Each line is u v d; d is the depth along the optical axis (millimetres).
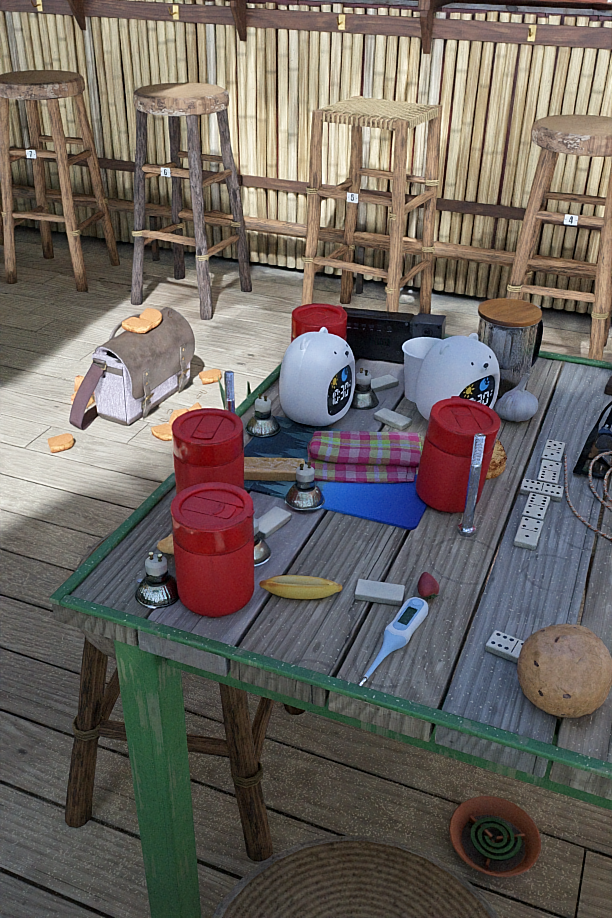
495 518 1071
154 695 1011
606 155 2647
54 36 3748
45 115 3946
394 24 3192
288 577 945
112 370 2623
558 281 3440
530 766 781
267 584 940
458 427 1021
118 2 3548
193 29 3505
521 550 1018
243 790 1425
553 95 3120
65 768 1640
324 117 2901
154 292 3665
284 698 951
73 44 3736
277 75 3496
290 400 1208
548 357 1452
